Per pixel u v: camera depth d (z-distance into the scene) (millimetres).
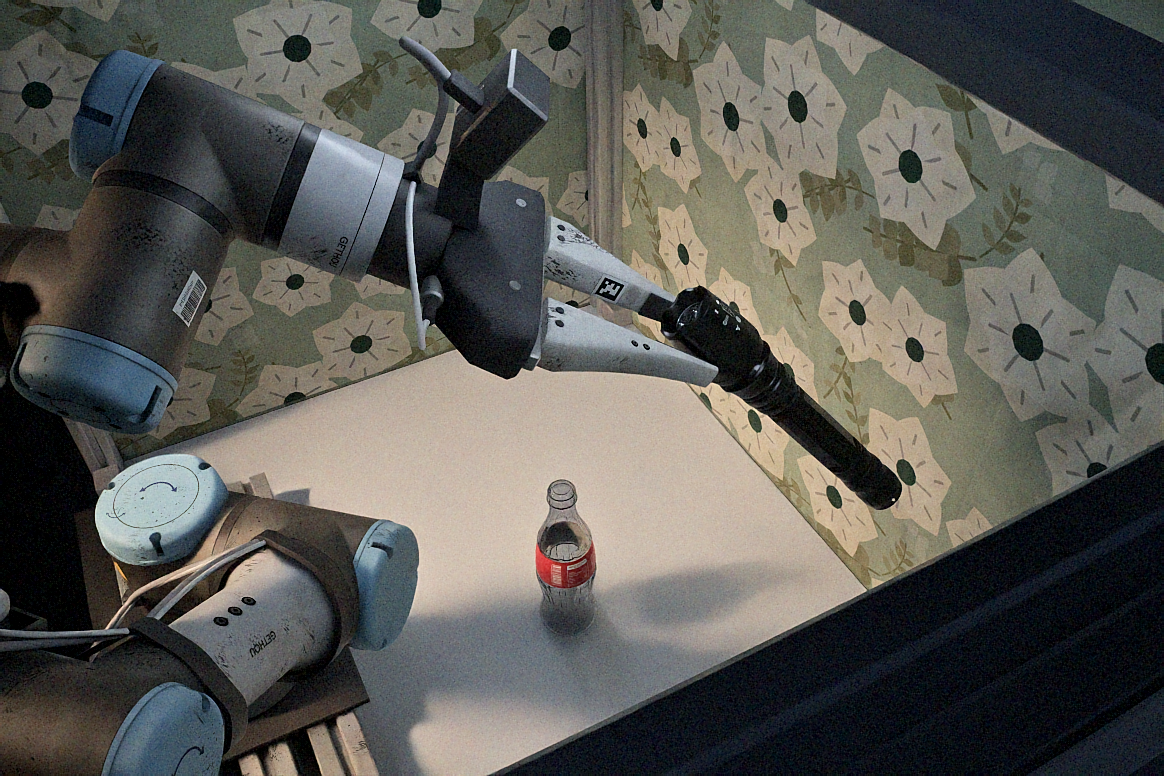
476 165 432
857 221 751
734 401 1033
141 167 407
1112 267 553
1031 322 623
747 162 862
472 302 444
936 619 127
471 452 1054
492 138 423
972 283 660
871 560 891
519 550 957
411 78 941
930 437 756
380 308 1091
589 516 986
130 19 792
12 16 749
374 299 1080
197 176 415
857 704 124
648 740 115
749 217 889
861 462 567
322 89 907
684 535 966
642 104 1000
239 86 869
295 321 1049
